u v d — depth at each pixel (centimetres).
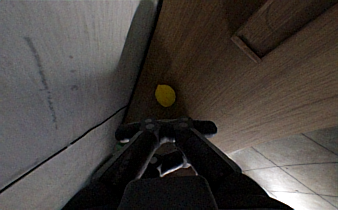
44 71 14.2
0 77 12.3
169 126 8.6
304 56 19.5
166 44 26.1
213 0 19.5
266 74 22.1
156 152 43.9
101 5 14.7
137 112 45.5
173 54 26.7
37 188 32.8
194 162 5.7
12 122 15.7
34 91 14.9
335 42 18.1
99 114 31.6
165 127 8.5
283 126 26.4
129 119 50.9
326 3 14.1
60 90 17.2
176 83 30.7
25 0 10.6
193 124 9.1
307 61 19.7
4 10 10.3
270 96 23.9
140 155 5.8
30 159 22.7
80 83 19.2
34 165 24.8
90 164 60.4
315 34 18.1
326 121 23.4
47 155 25.6
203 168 5.1
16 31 11.1
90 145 41.7
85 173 64.8
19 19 10.9
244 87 24.7
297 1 14.4
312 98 22.0
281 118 25.6
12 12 10.5
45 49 13.0
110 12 16.1
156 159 9.7
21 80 13.4
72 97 19.8
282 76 21.5
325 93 21.2
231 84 25.3
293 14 14.9
